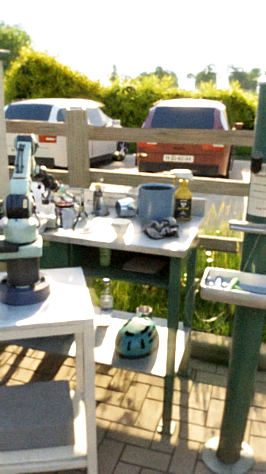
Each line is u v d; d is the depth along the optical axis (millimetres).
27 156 1277
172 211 1682
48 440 1313
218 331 2310
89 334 1144
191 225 1706
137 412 1801
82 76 14844
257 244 1224
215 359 2174
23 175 1209
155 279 1564
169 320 1532
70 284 1338
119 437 1654
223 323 2264
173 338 1549
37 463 1269
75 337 1533
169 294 1501
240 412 1415
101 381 2007
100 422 1736
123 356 1726
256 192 1186
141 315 1942
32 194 1829
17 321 1102
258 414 1785
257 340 1328
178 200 1749
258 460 1517
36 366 2113
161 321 2038
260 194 1180
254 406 1842
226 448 1479
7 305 1190
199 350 2190
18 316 1129
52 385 1497
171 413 1665
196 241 1848
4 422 1301
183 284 2582
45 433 1301
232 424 1438
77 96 14381
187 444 1617
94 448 1277
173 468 1494
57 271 1443
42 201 1614
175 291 1489
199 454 1564
